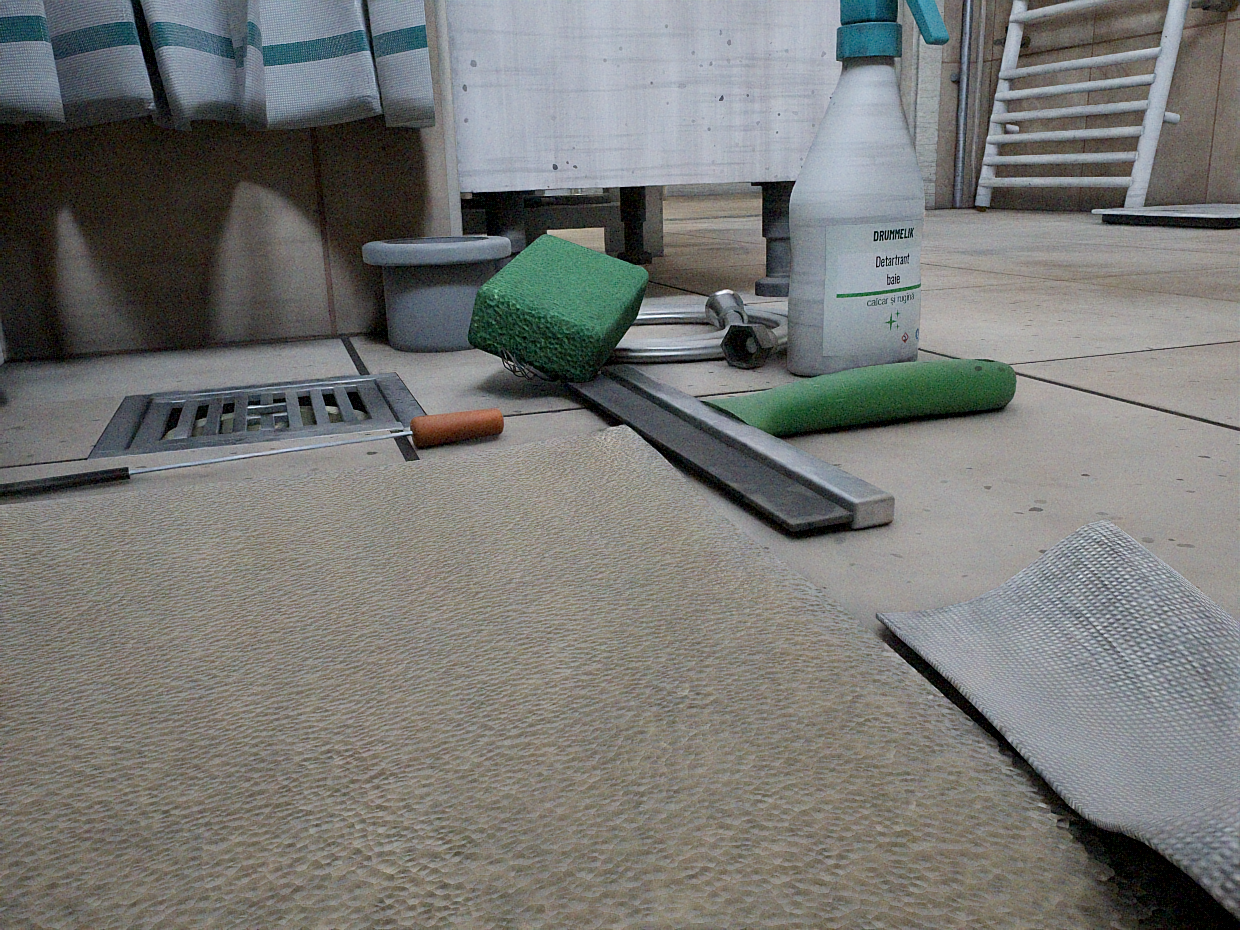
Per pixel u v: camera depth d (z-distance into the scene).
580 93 0.813
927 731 0.198
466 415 0.455
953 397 0.468
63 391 0.607
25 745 0.205
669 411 0.469
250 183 0.733
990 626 0.246
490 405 0.533
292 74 0.684
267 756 0.201
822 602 0.259
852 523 0.333
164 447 0.469
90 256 0.712
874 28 0.539
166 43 0.576
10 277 0.700
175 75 0.580
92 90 0.607
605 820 0.174
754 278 1.100
